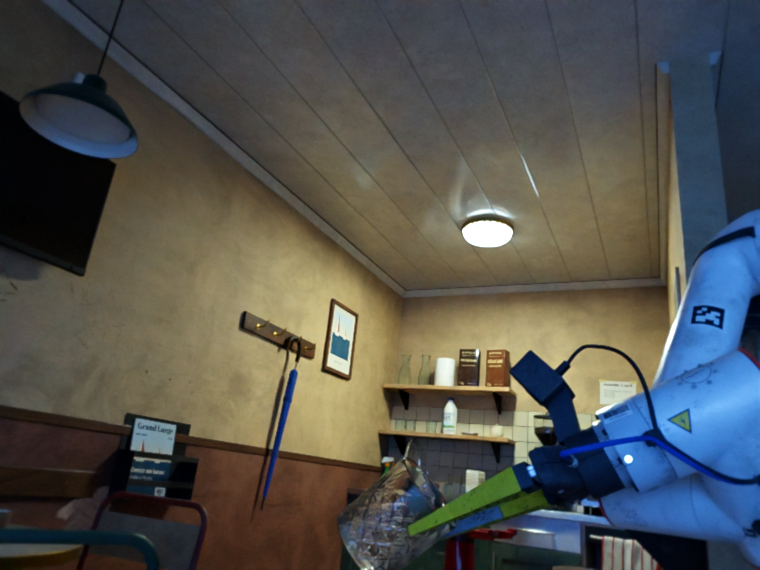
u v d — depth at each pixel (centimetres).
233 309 270.0
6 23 179.8
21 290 179.6
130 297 217.0
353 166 280.8
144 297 223.0
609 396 364.5
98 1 195.1
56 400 188.1
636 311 375.4
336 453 348.7
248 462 273.6
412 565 326.8
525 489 49.1
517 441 378.6
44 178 180.4
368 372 393.3
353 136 256.1
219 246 263.6
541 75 206.9
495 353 390.6
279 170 292.0
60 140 166.0
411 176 284.0
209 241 257.7
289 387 298.0
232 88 233.0
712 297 72.8
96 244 204.9
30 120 157.2
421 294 445.8
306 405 321.8
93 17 202.5
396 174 283.7
